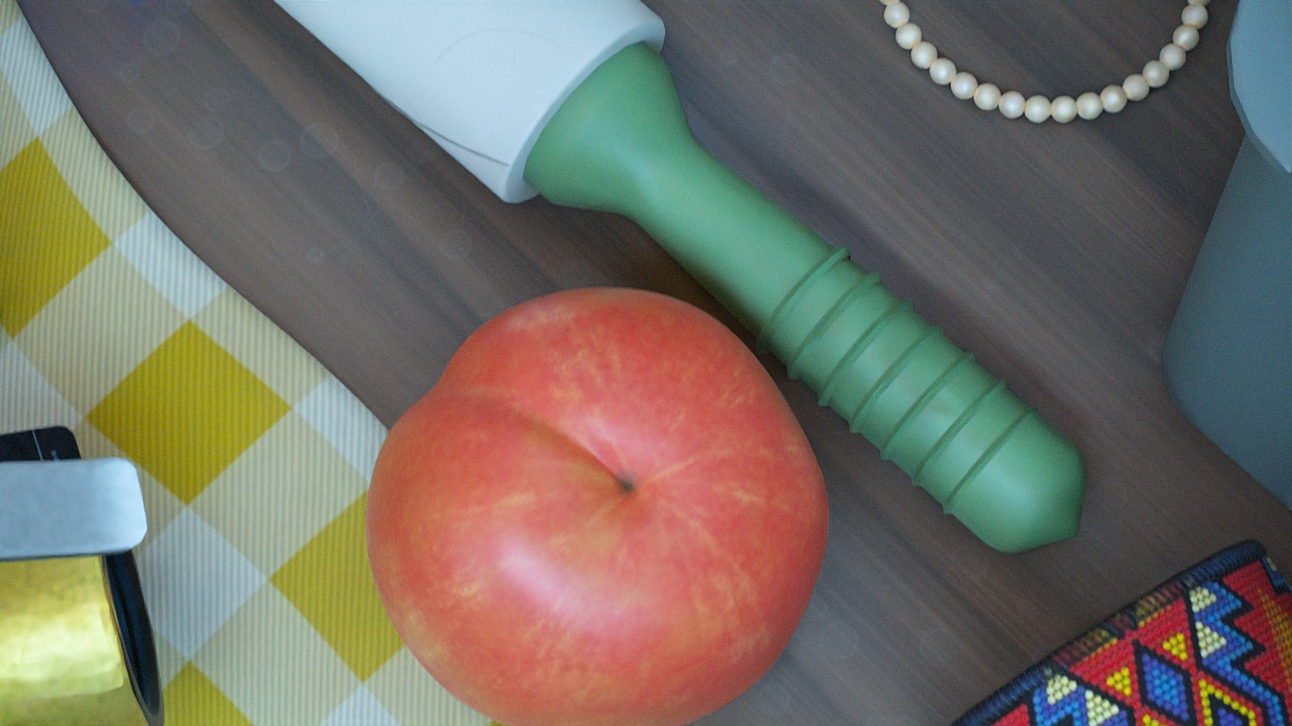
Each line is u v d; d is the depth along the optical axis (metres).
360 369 0.579
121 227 0.584
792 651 0.564
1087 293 0.584
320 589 0.566
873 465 0.574
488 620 0.494
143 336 0.580
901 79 0.597
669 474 0.498
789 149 0.593
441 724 0.557
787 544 0.507
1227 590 0.496
